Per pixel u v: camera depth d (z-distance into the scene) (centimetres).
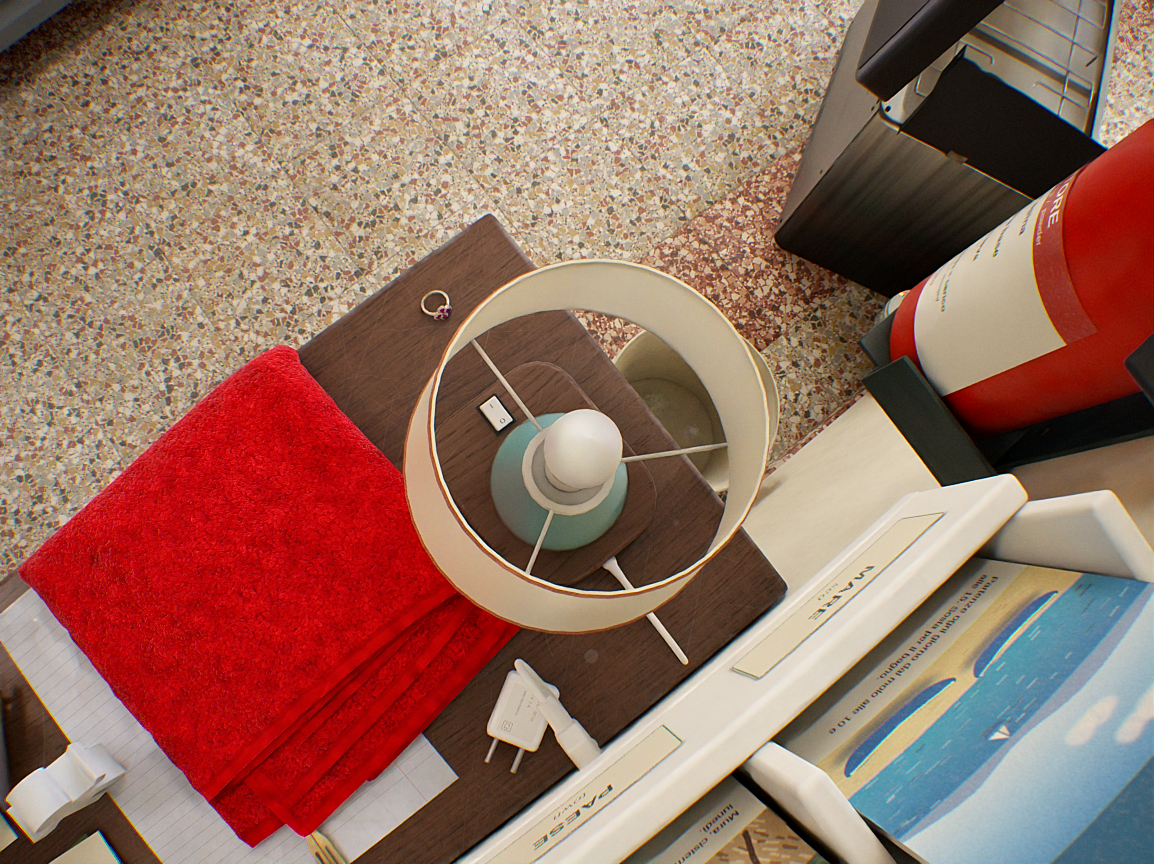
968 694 24.3
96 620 58.4
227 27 153.0
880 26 102.6
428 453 35.9
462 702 61.9
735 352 37.9
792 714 26.1
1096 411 47.6
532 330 66.2
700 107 156.9
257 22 153.5
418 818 60.4
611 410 65.7
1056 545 26.3
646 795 25.5
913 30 91.5
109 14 151.9
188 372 143.4
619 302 45.7
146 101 149.8
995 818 19.1
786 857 23.2
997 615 26.7
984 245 43.9
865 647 26.5
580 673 62.8
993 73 112.4
